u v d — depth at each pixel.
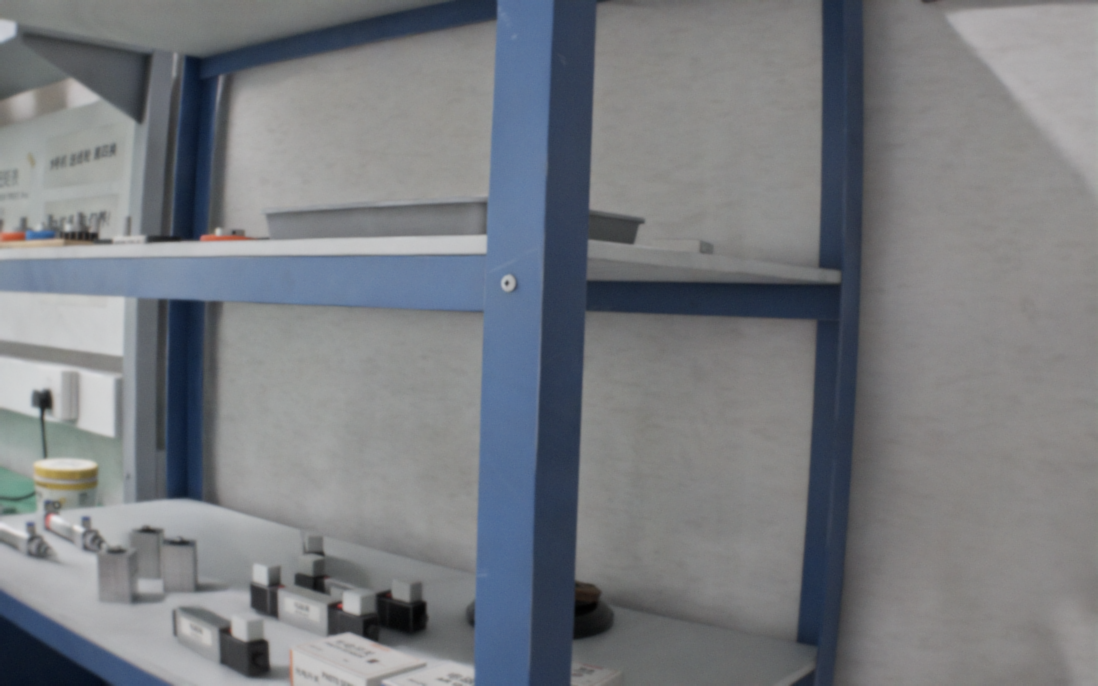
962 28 0.889
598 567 1.106
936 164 0.904
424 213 0.689
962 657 0.874
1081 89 0.826
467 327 1.219
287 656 0.850
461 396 1.222
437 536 1.242
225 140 1.508
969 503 0.879
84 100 1.783
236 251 0.726
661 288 1.032
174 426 1.493
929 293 0.907
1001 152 0.869
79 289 0.864
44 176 1.798
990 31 0.873
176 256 0.773
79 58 1.450
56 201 1.763
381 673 0.734
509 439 0.573
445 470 1.235
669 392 1.061
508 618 0.571
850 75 0.899
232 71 1.457
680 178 1.058
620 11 1.104
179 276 0.768
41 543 1.077
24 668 1.416
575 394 0.588
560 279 0.574
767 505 0.994
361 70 1.337
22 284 0.936
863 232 0.945
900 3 0.923
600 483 1.107
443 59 1.252
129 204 1.558
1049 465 0.838
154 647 0.836
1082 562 0.816
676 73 1.063
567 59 0.573
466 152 1.226
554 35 0.563
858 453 0.942
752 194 1.011
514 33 0.577
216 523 1.350
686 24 1.057
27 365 1.739
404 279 0.626
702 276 0.831
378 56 1.319
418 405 1.262
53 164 1.777
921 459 0.907
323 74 1.381
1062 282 0.837
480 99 1.216
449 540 1.230
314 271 0.675
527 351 0.567
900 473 0.918
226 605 0.983
